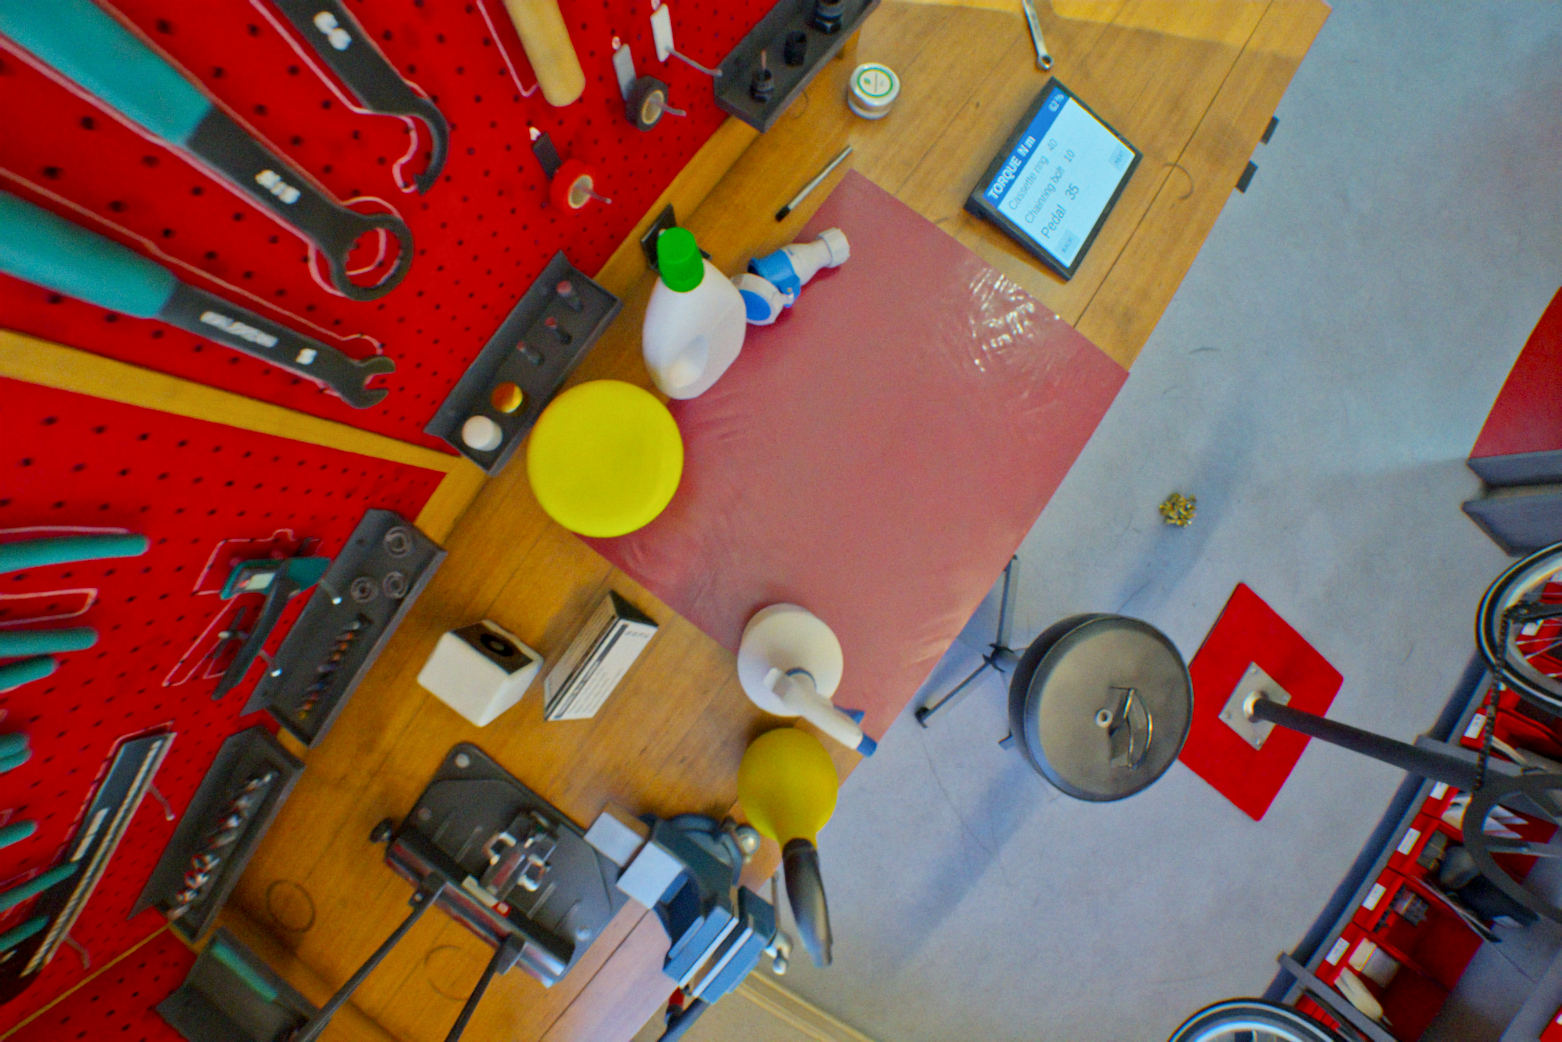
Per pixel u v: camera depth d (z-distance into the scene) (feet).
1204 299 5.100
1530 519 4.583
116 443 0.833
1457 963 4.199
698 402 2.246
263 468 1.191
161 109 0.574
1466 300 5.058
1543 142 5.110
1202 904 4.889
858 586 2.213
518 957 1.945
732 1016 4.281
